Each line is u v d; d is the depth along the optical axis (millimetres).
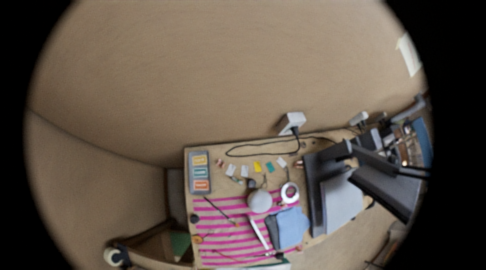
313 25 95
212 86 222
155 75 168
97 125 254
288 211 400
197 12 89
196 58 157
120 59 113
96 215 283
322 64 164
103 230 277
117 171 574
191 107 278
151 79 174
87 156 343
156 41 112
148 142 461
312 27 99
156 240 713
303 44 132
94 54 78
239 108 308
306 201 424
